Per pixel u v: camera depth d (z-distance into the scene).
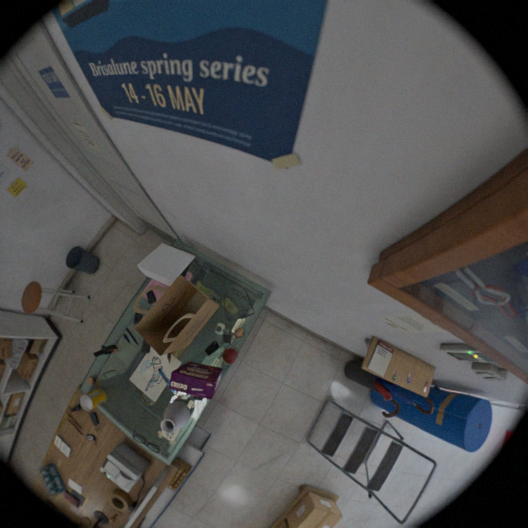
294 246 0.462
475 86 0.064
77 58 0.199
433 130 0.116
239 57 0.148
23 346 1.078
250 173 0.316
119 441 0.603
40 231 1.272
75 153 0.952
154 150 0.396
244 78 0.169
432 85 0.087
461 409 0.584
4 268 1.022
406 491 0.943
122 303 1.737
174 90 0.218
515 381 0.302
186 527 0.888
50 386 1.340
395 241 0.262
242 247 0.668
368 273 0.381
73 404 0.645
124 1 0.101
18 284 1.193
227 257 0.900
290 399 1.446
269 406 1.424
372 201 0.230
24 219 1.084
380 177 0.194
